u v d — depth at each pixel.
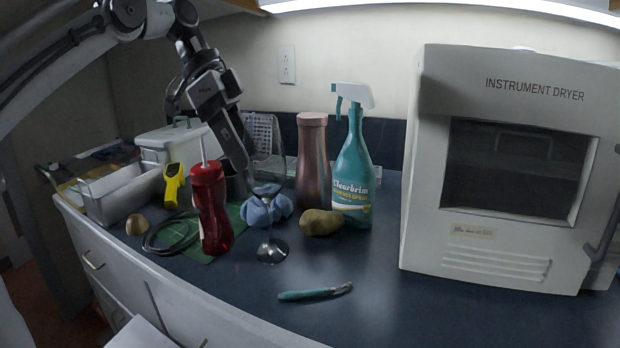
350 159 0.488
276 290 0.374
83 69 1.123
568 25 0.500
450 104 0.289
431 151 0.315
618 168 0.215
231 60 0.927
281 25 0.813
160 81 1.114
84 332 1.023
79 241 0.645
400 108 0.757
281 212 0.551
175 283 0.373
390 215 0.563
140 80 1.175
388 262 0.425
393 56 0.718
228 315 0.330
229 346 0.387
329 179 0.578
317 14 0.760
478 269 0.335
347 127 0.820
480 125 0.518
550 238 0.279
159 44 1.047
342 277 0.398
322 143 0.551
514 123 0.262
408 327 0.308
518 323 0.283
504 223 0.301
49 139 0.969
